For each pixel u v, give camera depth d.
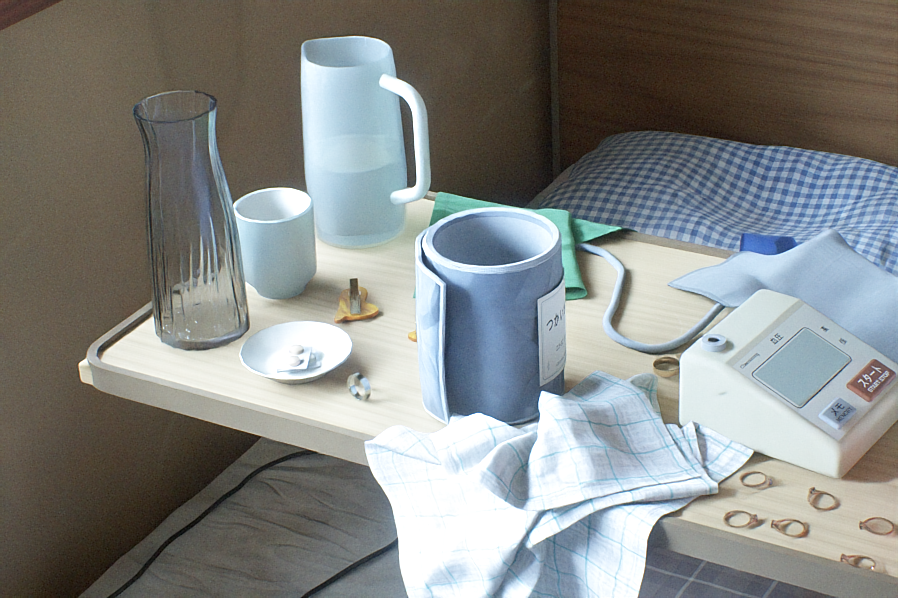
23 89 1.747
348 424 1.404
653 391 1.414
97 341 1.528
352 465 2.013
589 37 2.633
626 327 1.515
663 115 2.629
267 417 1.416
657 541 1.275
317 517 1.932
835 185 2.355
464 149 2.575
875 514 1.268
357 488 1.975
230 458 2.196
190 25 1.959
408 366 1.476
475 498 1.325
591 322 1.525
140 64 1.897
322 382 1.461
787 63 2.496
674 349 1.479
